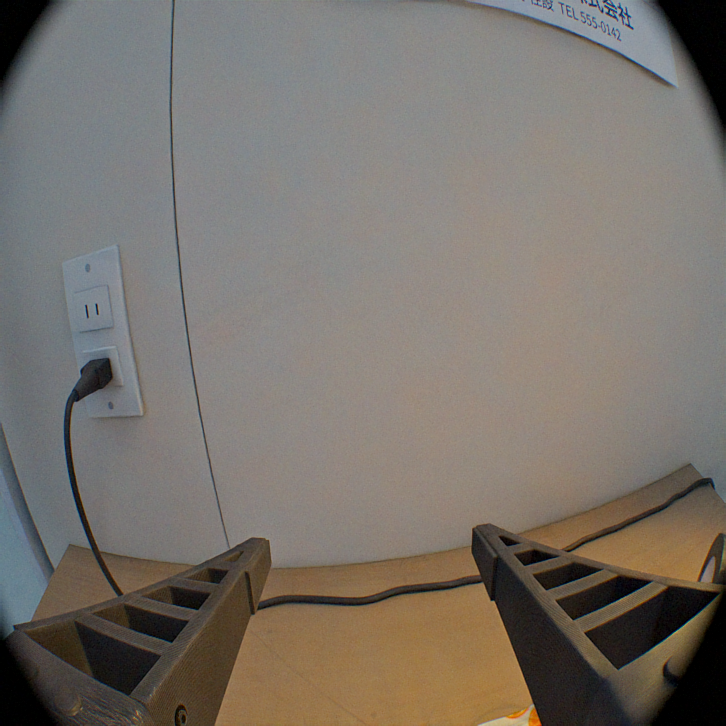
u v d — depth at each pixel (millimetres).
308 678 251
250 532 343
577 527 348
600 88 244
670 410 344
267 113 246
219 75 234
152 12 210
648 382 329
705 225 280
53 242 254
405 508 344
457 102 250
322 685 246
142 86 229
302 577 342
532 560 71
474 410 320
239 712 220
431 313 295
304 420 313
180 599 63
